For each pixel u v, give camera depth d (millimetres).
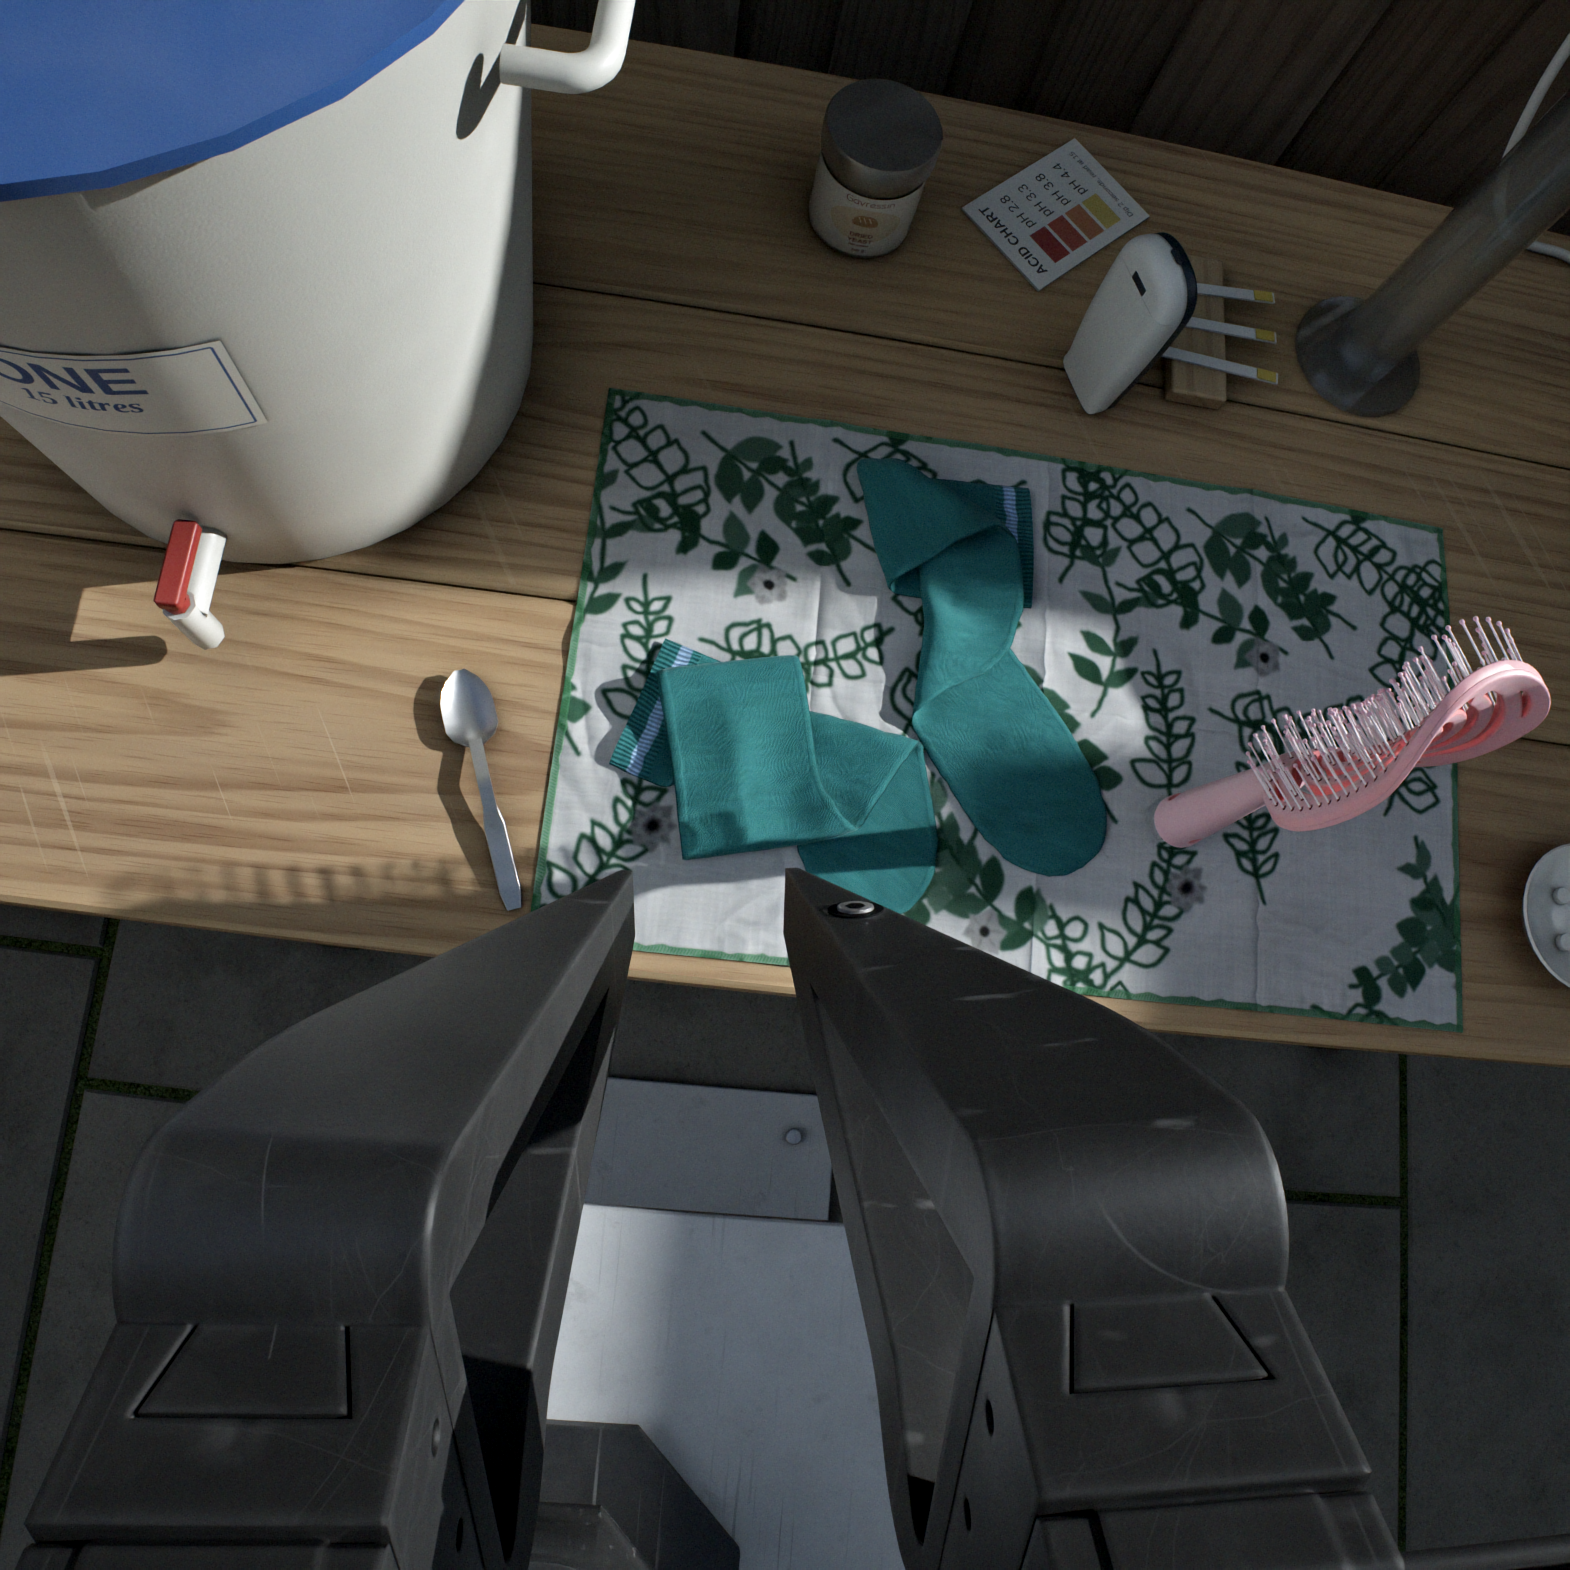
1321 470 674
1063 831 593
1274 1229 71
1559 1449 1408
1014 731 603
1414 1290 1431
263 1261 66
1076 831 594
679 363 633
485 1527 82
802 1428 616
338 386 436
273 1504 58
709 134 672
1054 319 673
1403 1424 1394
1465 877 626
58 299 338
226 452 450
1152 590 639
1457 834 630
